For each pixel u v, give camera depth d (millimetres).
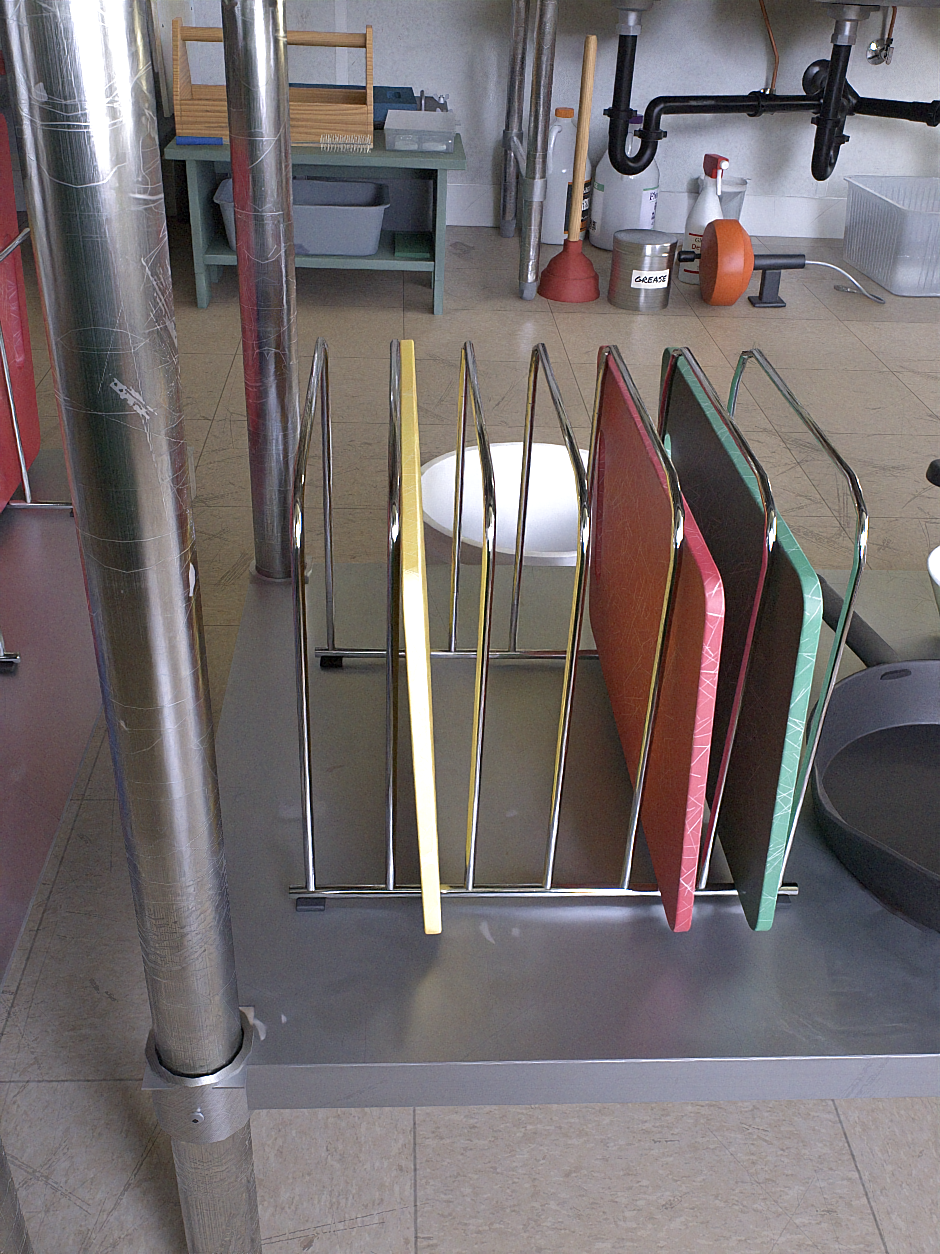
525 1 2613
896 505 1702
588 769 763
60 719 782
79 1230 744
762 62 2825
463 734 788
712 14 2763
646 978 618
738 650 627
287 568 943
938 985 623
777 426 1938
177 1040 538
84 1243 737
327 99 2358
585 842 704
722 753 674
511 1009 597
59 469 1105
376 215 2267
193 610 428
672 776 600
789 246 2958
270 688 823
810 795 751
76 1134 800
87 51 318
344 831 703
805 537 1603
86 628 877
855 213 3019
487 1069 573
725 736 665
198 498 1620
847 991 616
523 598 943
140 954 935
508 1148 806
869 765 772
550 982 613
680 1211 773
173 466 394
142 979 914
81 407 372
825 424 1955
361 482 1686
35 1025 873
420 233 2488
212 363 2067
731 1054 579
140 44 328
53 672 827
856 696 786
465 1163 795
